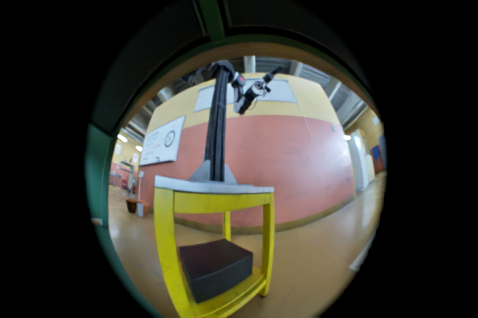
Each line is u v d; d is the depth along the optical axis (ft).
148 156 5.412
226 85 1.474
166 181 0.384
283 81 5.074
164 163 4.877
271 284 0.869
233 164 4.147
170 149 4.997
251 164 4.025
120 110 0.380
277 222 3.278
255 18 0.165
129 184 5.050
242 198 0.721
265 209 1.018
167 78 0.655
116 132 0.697
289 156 3.832
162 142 5.343
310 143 3.779
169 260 0.277
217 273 0.578
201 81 10.029
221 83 1.427
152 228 2.350
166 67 0.416
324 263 0.714
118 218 1.344
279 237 2.659
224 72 1.526
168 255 0.284
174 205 0.392
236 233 3.427
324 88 9.008
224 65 1.475
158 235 0.286
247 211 3.594
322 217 2.825
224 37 0.258
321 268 0.660
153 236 1.868
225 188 0.627
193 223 3.765
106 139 0.680
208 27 0.193
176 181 0.422
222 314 0.279
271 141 4.129
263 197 0.918
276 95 4.747
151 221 2.939
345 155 3.114
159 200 0.339
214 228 3.598
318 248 1.240
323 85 8.717
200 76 10.097
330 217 2.444
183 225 3.796
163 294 0.383
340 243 0.831
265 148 4.095
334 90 6.853
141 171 5.249
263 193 0.936
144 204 3.439
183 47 0.425
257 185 3.781
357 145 3.422
